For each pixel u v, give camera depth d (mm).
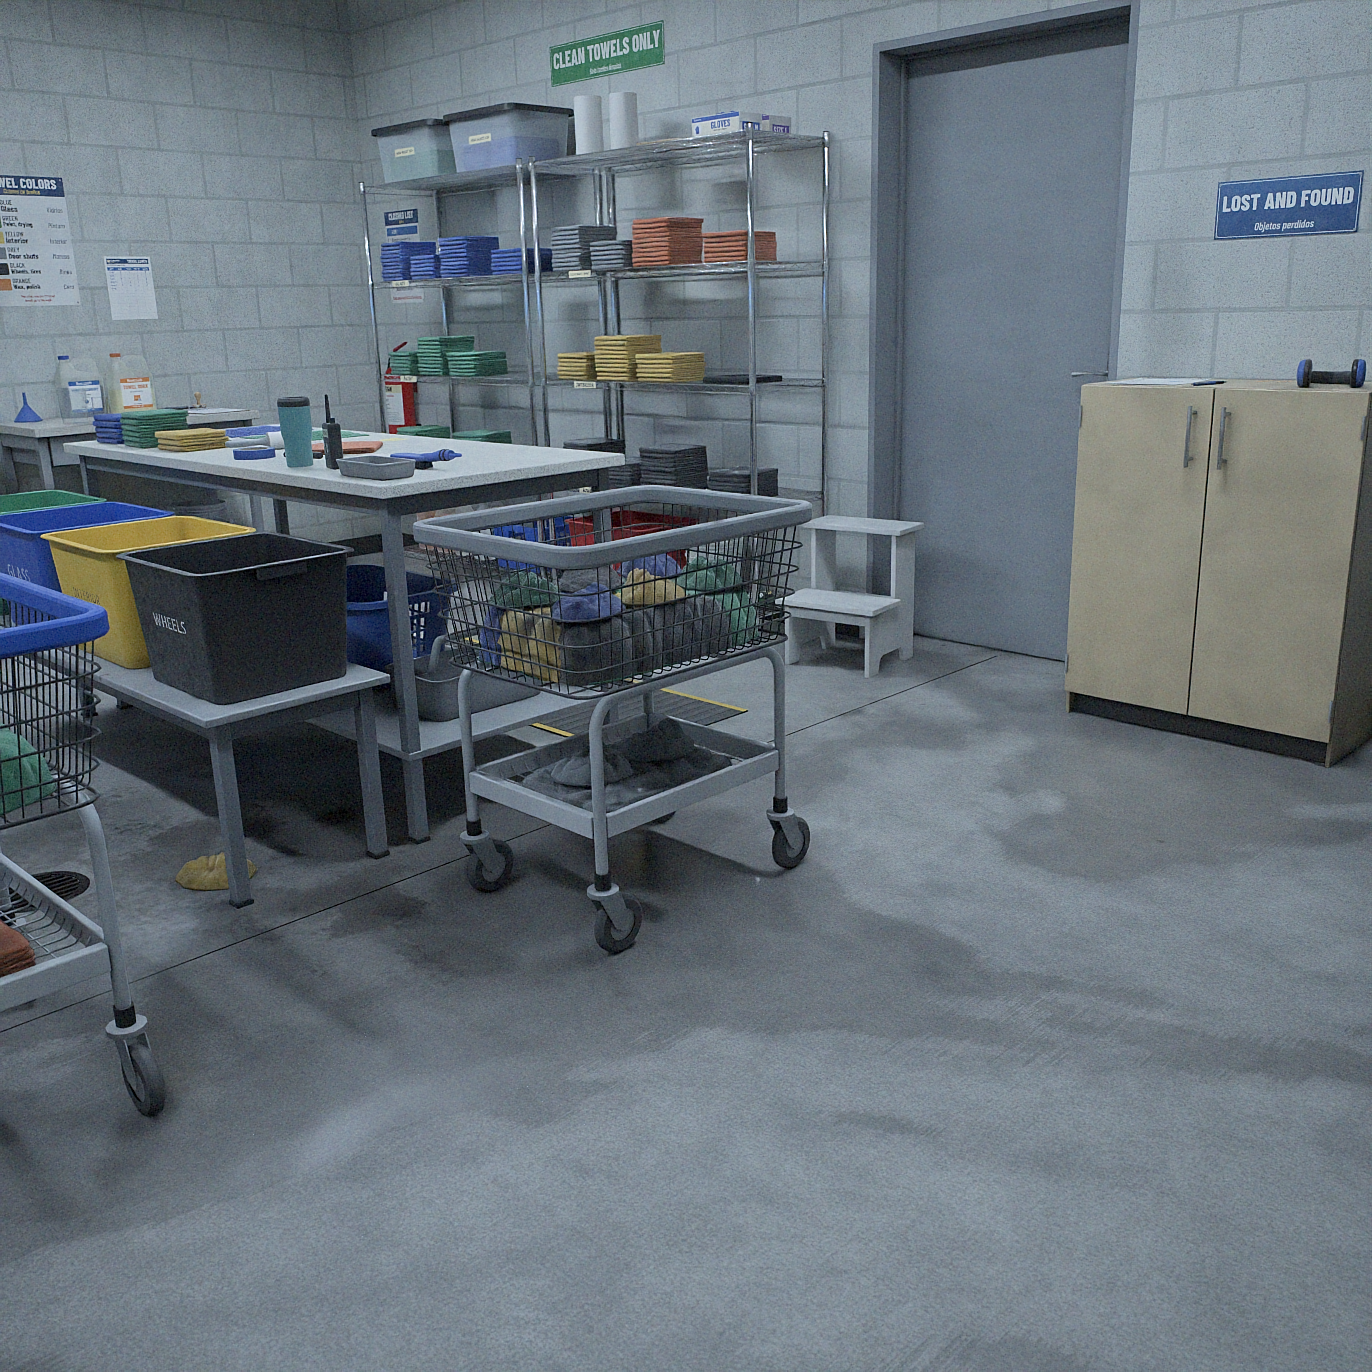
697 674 2702
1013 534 4730
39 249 5746
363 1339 1693
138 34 5885
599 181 5592
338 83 6604
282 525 4759
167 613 2909
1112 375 4174
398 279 6064
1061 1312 1705
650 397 5658
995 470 4725
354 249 6828
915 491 4988
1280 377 3816
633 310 5616
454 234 6362
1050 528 4620
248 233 6408
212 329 6364
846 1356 1644
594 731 2526
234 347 6459
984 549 4829
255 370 6558
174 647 2936
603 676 2571
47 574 3418
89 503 3881
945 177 4612
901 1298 1737
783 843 3012
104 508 3865
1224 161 3796
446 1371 1638
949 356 4757
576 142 5188
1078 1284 1753
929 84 4578
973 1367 1622
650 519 5737
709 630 2755
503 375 5879
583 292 5811
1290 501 3503
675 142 4673
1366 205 3563
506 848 2980
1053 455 4551
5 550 3564
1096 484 3883
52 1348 1692
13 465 5762
